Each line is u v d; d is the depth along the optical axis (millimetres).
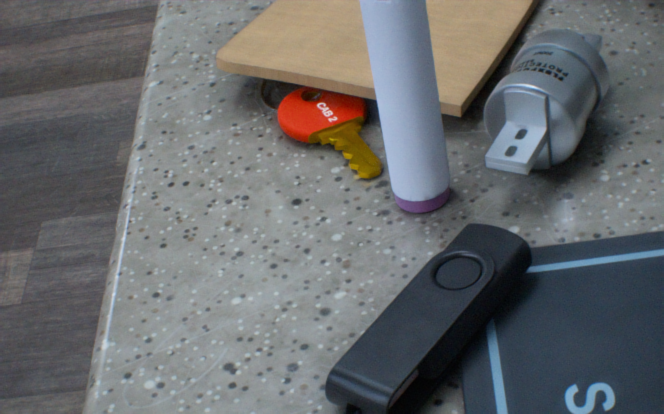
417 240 365
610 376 312
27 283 1825
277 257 369
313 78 411
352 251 366
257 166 404
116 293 368
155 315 359
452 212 372
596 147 384
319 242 371
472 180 381
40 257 1865
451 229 366
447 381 322
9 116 2174
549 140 371
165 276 371
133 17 2363
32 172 2034
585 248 348
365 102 421
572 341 323
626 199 363
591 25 435
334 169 396
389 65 341
